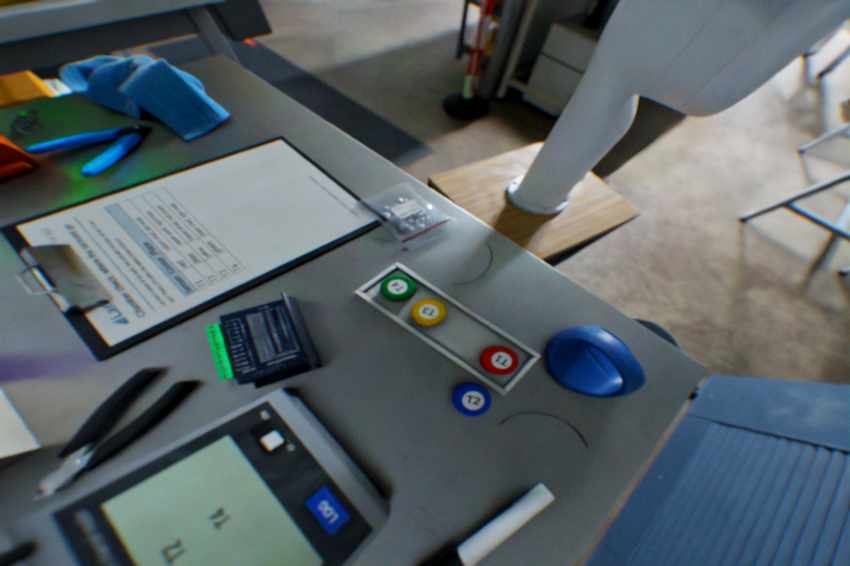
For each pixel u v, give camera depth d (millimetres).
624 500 882
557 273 298
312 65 1650
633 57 244
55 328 225
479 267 291
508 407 236
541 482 216
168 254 258
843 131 1614
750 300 1262
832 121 2006
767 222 1490
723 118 1873
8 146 262
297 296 257
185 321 238
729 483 667
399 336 252
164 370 221
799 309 1269
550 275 296
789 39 193
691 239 1381
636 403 249
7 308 228
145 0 446
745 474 661
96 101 313
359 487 184
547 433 231
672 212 1447
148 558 129
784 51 199
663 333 885
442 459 215
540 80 1524
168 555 131
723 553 570
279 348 211
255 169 310
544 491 203
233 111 349
